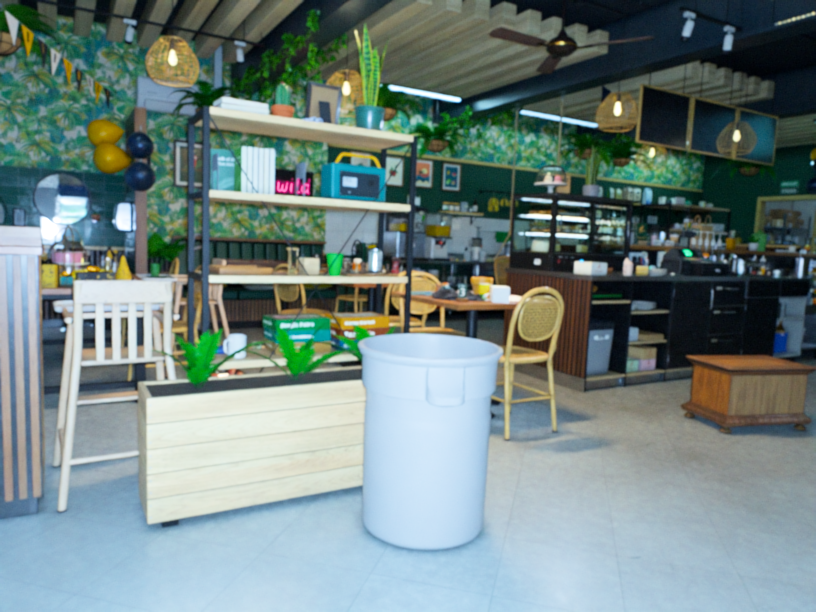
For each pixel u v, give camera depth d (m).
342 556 2.098
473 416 2.155
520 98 7.059
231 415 2.323
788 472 3.097
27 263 2.179
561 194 4.909
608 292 4.741
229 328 7.045
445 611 1.809
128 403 3.841
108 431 3.294
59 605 1.761
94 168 6.659
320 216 8.032
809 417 4.184
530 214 5.273
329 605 1.815
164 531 2.221
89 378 4.440
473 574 2.018
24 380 2.225
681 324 5.141
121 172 6.796
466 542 2.213
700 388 3.954
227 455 2.327
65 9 6.164
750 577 2.071
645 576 2.050
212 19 5.753
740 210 11.265
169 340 2.584
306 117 2.822
